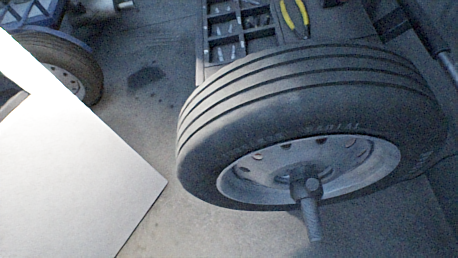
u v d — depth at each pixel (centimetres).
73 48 161.3
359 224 124.4
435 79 110.8
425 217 120.3
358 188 74.6
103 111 193.6
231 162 57.5
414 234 118.0
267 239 129.3
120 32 237.2
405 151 56.3
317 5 74.9
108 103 196.6
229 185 71.6
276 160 59.4
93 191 108.7
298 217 131.4
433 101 46.7
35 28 148.6
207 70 71.0
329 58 45.4
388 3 137.5
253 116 44.1
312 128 44.1
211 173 59.1
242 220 136.2
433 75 111.6
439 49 62.5
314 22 71.8
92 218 114.1
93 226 116.5
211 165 54.2
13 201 82.8
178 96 186.0
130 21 242.4
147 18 239.3
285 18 73.2
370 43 48.3
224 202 76.9
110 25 245.8
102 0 208.6
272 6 78.6
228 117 46.4
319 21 71.6
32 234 92.9
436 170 119.8
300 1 75.1
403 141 51.6
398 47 134.9
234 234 133.6
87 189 105.7
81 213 107.9
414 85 45.5
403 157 59.1
